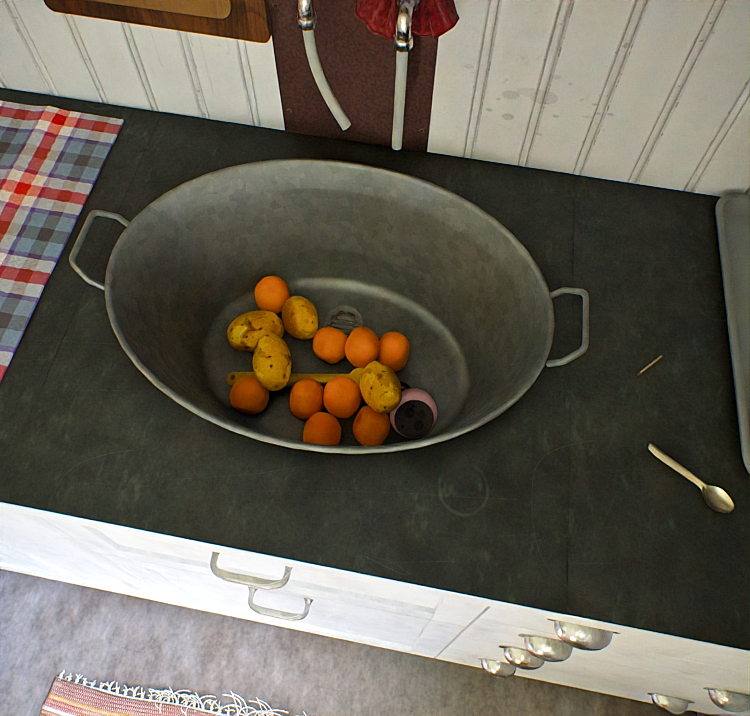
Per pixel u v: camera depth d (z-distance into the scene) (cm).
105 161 95.8
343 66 87.3
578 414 78.3
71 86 100.0
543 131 90.8
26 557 122.0
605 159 93.0
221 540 70.7
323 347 97.1
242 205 96.5
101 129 98.3
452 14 74.0
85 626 150.6
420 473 74.6
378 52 84.5
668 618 67.8
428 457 75.5
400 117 80.8
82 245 88.7
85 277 82.3
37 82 100.4
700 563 70.5
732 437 77.3
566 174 96.2
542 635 89.0
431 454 75.7
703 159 90.3
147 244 90.0
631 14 75.0
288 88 92.1
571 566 70.1
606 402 79.1
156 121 99.8
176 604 146.2
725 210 92.4
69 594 153.8
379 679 146.6
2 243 88.1
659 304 85.9
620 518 72.6
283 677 146.4
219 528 71.3
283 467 74.6
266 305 101.8
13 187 92.4
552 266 88.4
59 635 149.6
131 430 76.4
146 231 89.5
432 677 147.0
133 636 149.8
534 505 73.1
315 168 94.0
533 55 81.3
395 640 134.5
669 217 92.8
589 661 102.4
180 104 99.0
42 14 89.6
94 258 87.7
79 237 83.2
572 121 88.5
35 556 123.5
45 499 72.4
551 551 70.8
